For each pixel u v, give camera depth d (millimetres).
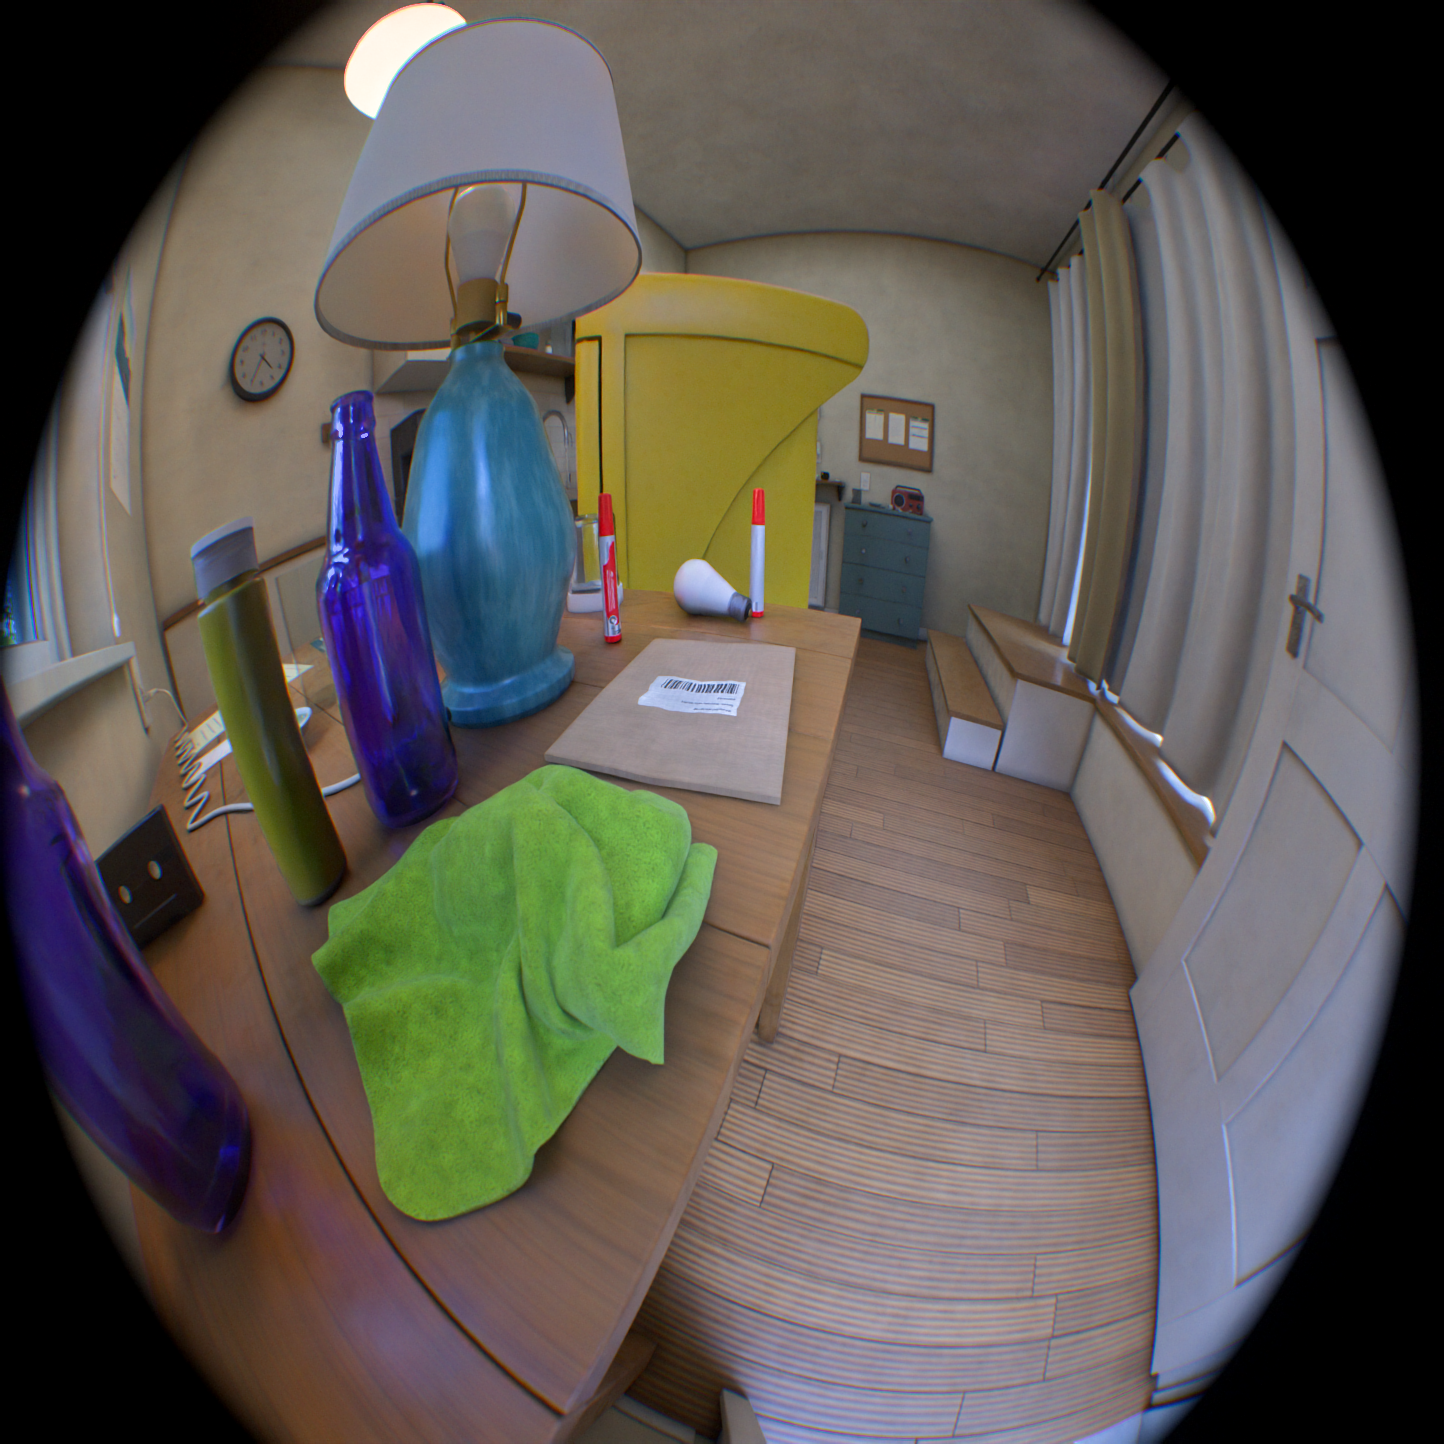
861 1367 297
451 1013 115
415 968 128
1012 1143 548
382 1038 96
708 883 170
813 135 1056
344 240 80
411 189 79
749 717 283
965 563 2722
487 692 286
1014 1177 490
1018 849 1243
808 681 348
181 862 103
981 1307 313
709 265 2483
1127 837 952
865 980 940
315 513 898
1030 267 1438
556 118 95
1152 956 677
